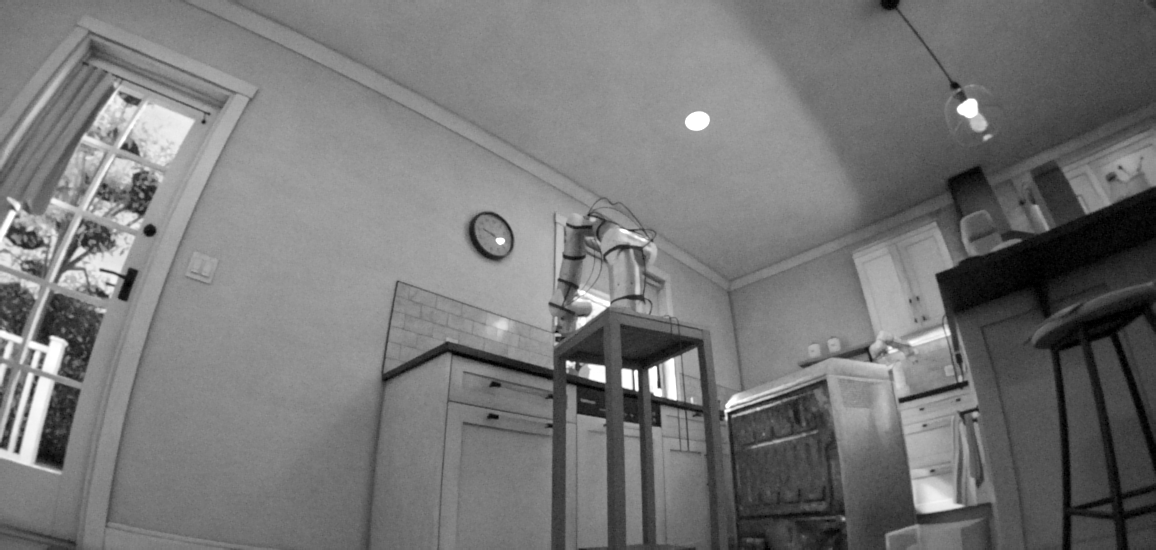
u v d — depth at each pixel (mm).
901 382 2750
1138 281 745
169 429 1265
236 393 1485
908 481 1781
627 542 1813
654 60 2322
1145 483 618
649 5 2009
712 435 1306
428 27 2117
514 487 1540
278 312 1701
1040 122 2230
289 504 1485
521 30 2162
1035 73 1892
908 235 3107
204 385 1406
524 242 2849
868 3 1815
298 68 2069
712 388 1376
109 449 1076
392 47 2214
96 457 1034
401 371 1787
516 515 1504
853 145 2787
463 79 2450
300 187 1924
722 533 1182
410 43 2200
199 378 1400
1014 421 985
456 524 1337
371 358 1936
